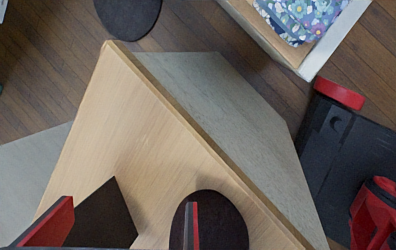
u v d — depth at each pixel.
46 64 1.447
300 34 0.201
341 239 0.968
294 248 0.279
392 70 0.945
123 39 1.244
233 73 0.987
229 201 0.282
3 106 1.624
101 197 0.304
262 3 0.229
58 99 1.475
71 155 0.352
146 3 1.160
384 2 0.910
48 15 1.371
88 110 0.326
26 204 0.556
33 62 1.473
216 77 0.694
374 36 0.940
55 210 0.148
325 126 0.860
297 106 1.075
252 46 1.080
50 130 0.739
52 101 1.492
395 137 0.841
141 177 0.323
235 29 1.087
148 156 0.313
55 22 1.367
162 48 1.209
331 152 0.892
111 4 1.210
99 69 0.308
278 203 0.370
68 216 0.163
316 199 0.965
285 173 0.512
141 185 0.326
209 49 1.140
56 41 1.391
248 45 1.084
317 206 0.969
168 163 0.306
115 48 0.298
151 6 1.159
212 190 0.290
